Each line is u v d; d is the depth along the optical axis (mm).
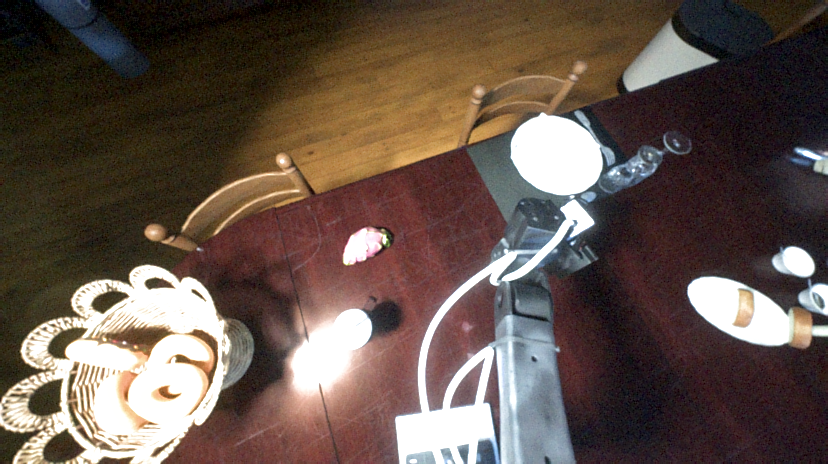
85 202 1580
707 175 856
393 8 2153
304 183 834
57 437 1224
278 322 689
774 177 859
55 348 1337
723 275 755
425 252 755
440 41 2052
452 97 1887
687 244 781
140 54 1858
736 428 640
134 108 1795
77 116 1764
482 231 779
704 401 656
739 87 974
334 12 2123
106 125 1748
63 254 1483
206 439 608
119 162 1667
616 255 766
